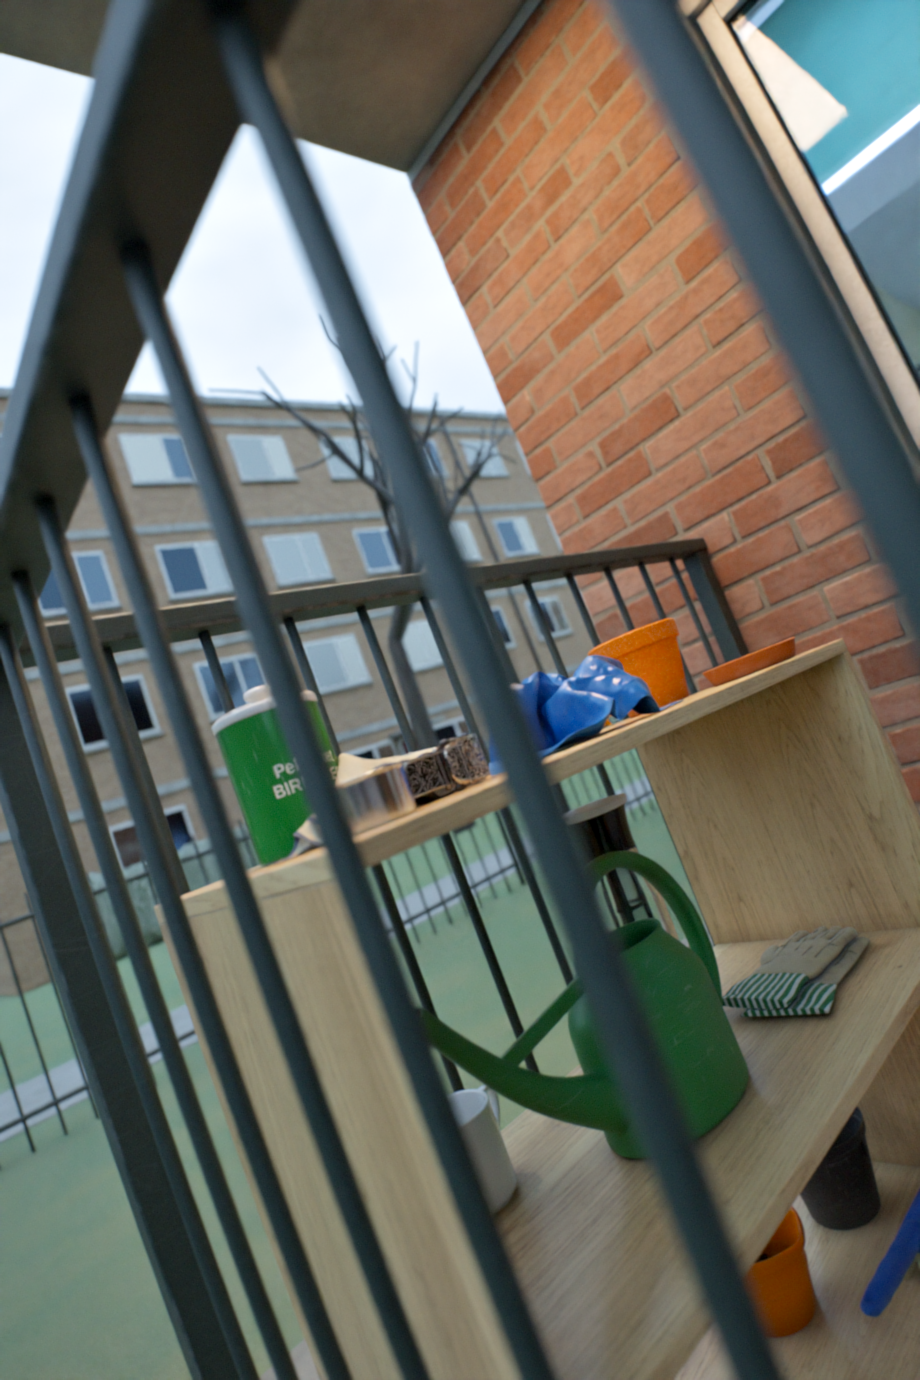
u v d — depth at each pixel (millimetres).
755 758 1054
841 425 121
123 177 273
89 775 528
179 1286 620
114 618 772
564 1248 593
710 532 1571
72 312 328
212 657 846
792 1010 822
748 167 124
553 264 1717
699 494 1572
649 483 1654
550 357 1778
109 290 324
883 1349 744
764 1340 178
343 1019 458
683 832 1168
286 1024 345
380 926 271
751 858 1090
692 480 1578
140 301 301
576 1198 655
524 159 1715
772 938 1089
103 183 273
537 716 762
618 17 134
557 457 1825
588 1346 483
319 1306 407
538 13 1602
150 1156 641
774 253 123
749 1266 520
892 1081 994
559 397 1783
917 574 117
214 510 289
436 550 201
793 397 1392
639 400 1630
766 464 1459
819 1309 827
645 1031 187
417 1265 456
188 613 824
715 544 1568
